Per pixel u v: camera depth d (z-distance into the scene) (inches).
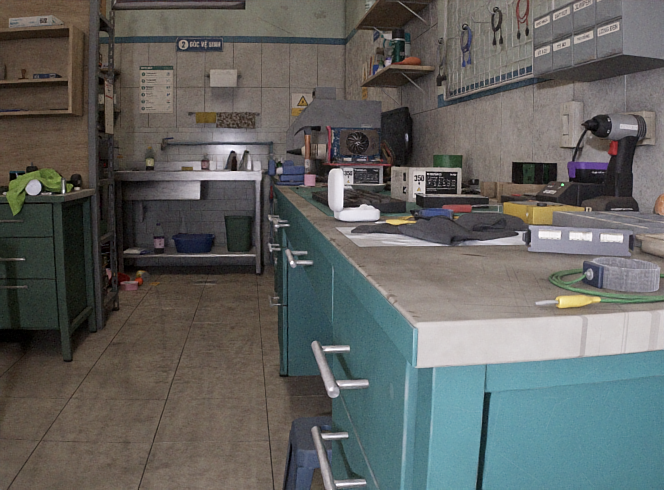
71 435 79.69
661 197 43.48
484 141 88.30
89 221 127.24
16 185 110.67
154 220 213.97
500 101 82.03
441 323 15.78
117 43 204.68
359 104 141.96
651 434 19.99
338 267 28.80
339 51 215.05
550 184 52.18
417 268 23.66
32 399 91.25
